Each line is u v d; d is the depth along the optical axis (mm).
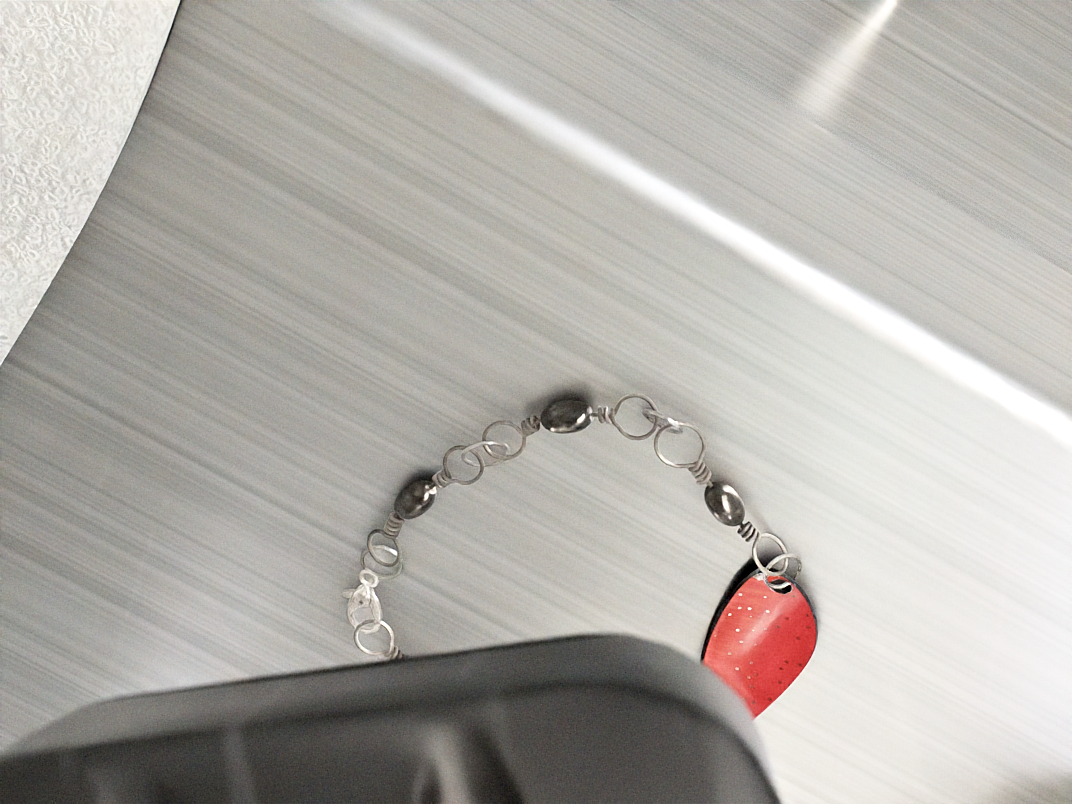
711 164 316
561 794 123
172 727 127
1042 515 327
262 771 124
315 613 362
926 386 318
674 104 321
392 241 320
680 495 336
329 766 124
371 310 327
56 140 314
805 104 348
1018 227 354
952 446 323
